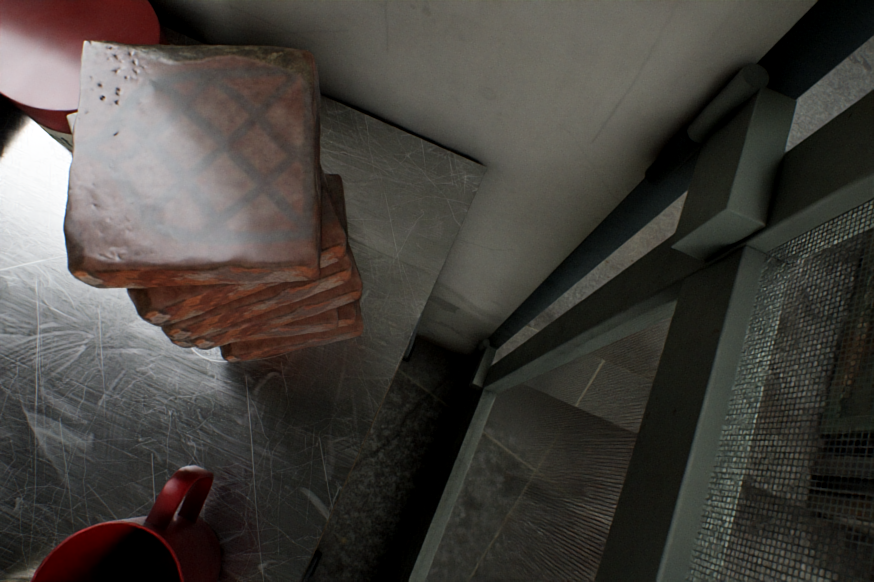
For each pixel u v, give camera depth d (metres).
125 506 0.366
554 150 0.425
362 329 0.392
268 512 0.375
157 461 0.376
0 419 0.371
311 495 0.381
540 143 0.424
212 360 0.398
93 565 0.324
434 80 0.406
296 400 0.398
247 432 0.388
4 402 0.374
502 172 0.485
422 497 1.200
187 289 0.247
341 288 0.311
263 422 0.391
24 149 0.425
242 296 0.273
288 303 0.302
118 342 0.394
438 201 0.454
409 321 0.424
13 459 0.366
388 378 0.410
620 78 0.333
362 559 1.152
